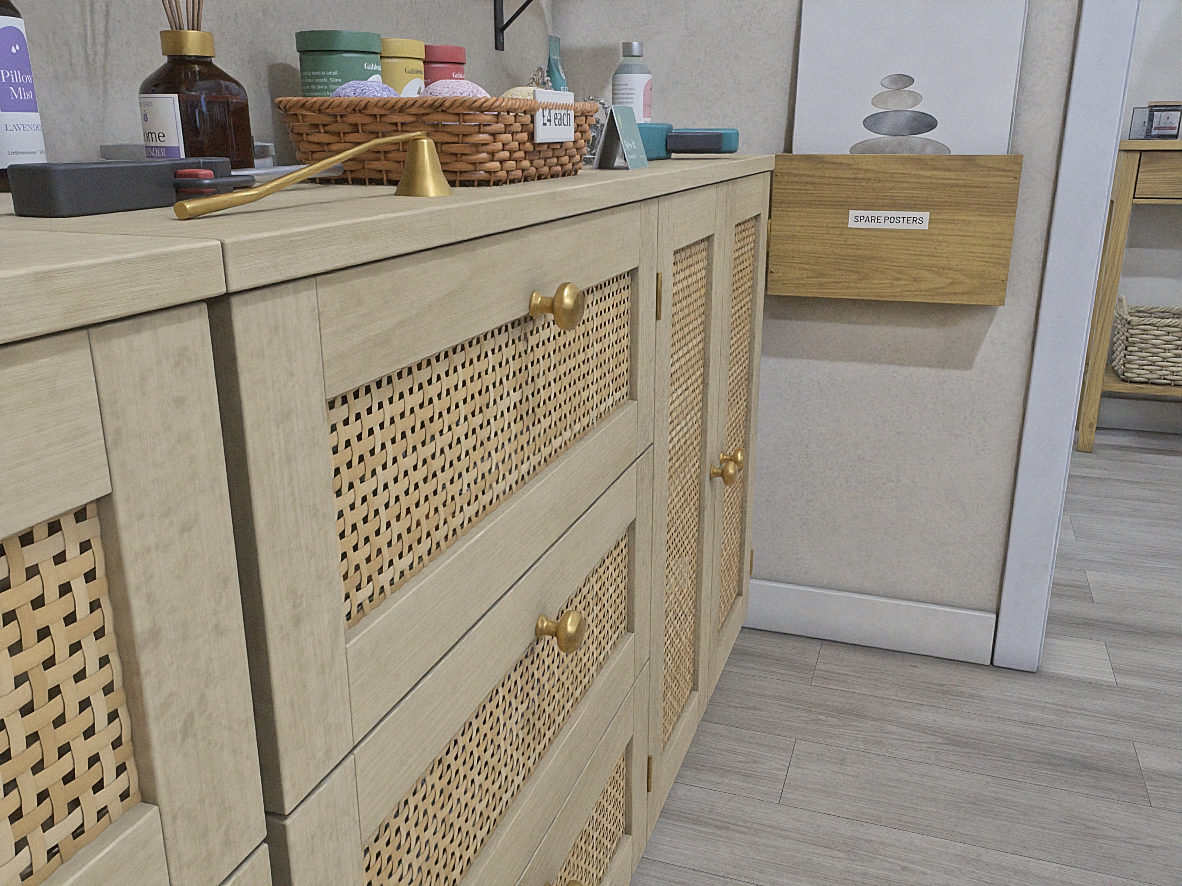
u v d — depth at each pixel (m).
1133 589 1.934
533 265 0.654
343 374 0.457
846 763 1.405
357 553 0.500
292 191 0.631
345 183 0.721
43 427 0.306
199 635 0.382
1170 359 2.640
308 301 0.426
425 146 0.590
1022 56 1.411
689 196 1.022
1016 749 1.439
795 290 1.536
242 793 0.417
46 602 0.325
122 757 0.363
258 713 0.437
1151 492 2.444
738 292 1.358
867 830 1.273
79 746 0.343
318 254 0.422
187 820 0.386
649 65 1.577
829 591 1.716
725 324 1.255
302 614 0.445
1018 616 1.620
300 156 0.710
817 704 1.548
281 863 0.459
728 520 1.458
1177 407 2.889
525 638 0.707
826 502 1.684
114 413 0.332
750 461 1.535
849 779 1.371
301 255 0.411
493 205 0.577
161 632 0.363
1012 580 1.607
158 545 0.357
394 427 0.522
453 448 0.589
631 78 1.417
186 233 0.384
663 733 1.190
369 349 0.476
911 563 1.666
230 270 0.372
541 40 1.573
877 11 1.440
